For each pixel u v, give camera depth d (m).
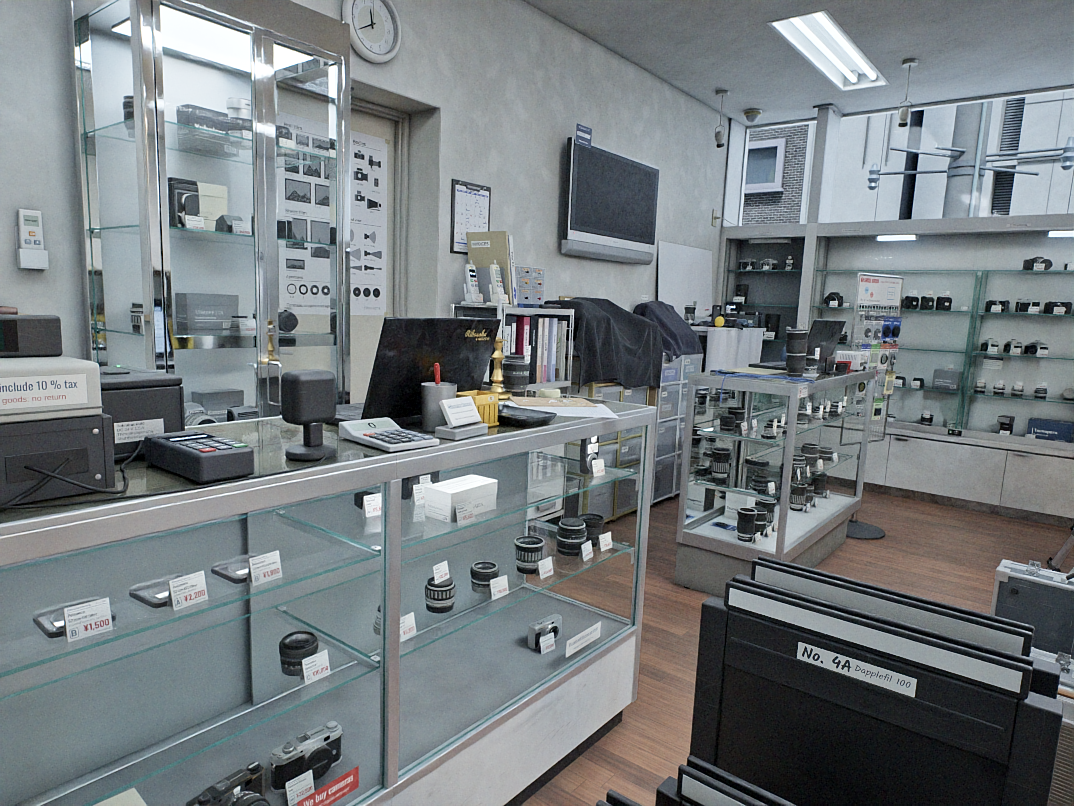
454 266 3.152
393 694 1.246
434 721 1.481
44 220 1.922
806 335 2.885
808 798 0.337
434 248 3.073
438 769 1.374
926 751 0.302
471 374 1.549
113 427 1.035
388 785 1.266
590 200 3.731
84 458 0.867
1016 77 4.032
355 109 2.938
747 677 0.350
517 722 1.564
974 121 5.848
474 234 3.104
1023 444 4.230
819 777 0.332
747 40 3.645
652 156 4.355
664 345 4.161
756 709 0.349
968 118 5.870
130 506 0.856
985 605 2.950
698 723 0.368
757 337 4.897
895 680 0.305
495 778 1.526
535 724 1.622
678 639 2.534
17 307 1.899
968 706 0.289
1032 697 0.281
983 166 5.855
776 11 3.282
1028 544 3.790
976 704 0.287
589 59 3.732
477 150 3.172
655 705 2.107
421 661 1.724
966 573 3.316
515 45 3.278
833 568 3.311
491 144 3.237
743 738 0.355
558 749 1.716
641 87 4.159
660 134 4.396
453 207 3.092
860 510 4.324
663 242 4.588
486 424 1.392
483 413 1.446
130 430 1.054
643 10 3.330
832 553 3.520
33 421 0.829
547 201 3.608
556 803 1.676
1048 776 0.274
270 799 1.233
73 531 0.810
